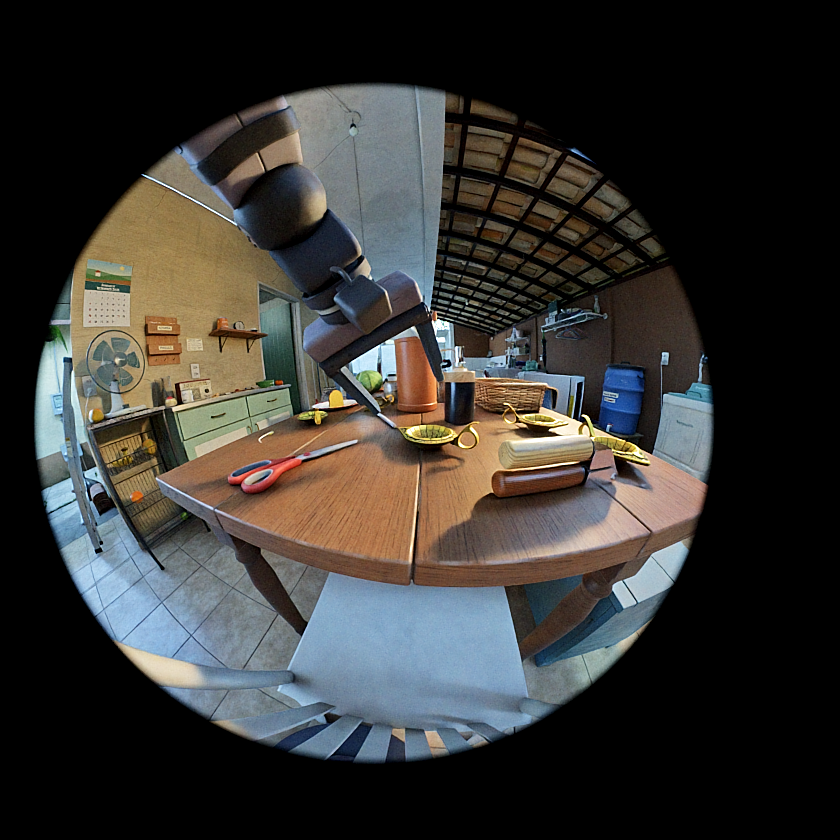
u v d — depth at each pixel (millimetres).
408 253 2273
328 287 133
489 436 317
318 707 110
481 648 197
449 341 6508
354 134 470
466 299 3742
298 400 2852
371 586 369
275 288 1967
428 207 1238
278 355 2721
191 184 539
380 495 189
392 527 145
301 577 743
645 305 740
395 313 170
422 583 116
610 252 822
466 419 396
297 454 307
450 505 162
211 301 1210
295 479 228
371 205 1315
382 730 83
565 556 83
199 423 942
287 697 248
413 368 507
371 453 294
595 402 1745
